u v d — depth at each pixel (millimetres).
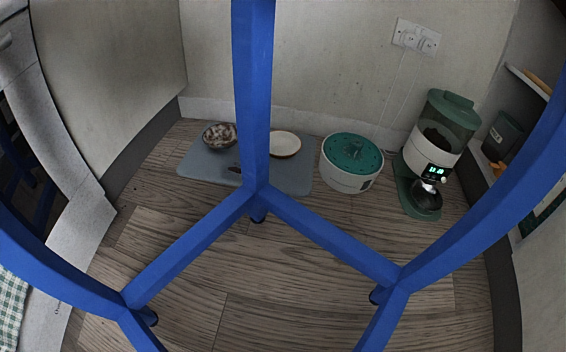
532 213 318
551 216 226
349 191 616
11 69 102
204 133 703
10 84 110
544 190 99
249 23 209
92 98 333
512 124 433
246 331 370
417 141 558
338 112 729
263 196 432
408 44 474
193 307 390
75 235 314
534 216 308
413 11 423
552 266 180
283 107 745
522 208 124
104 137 400
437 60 506
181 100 776
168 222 521
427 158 541
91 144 362
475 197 596
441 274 240
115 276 397
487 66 448
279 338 366
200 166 658
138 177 611
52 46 180
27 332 112
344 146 648
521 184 118
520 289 257
